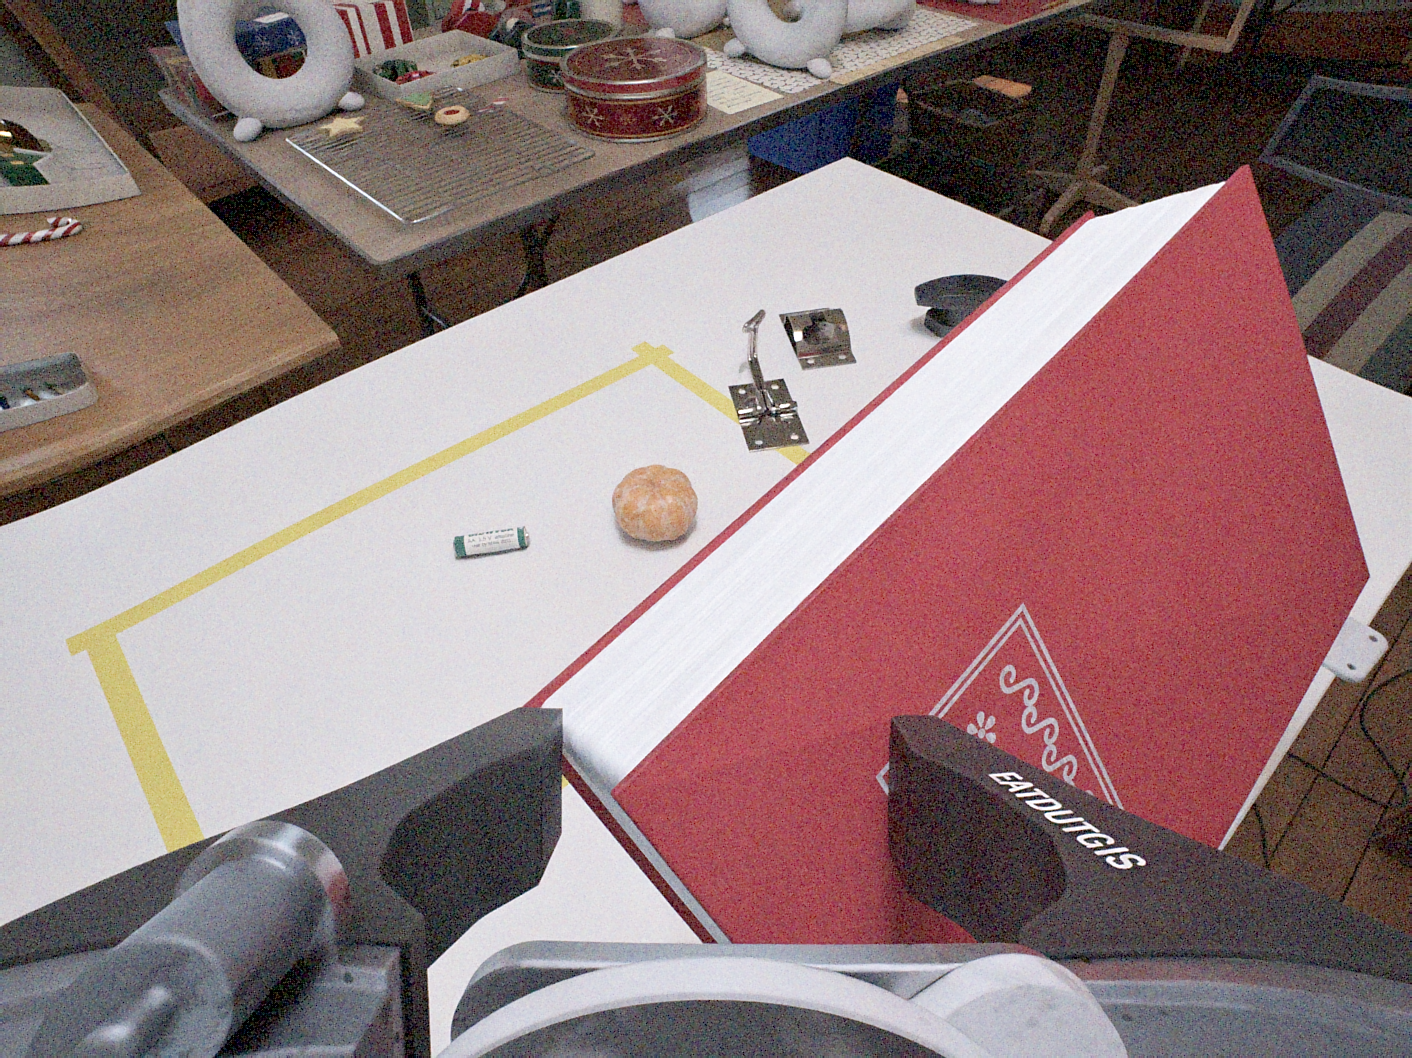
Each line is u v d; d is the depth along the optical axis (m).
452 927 0.121
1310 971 0.080
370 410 0.682
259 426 0.670
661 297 0.801
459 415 0.677
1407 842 1.098
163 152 2.180
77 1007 0.064
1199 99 3.164
